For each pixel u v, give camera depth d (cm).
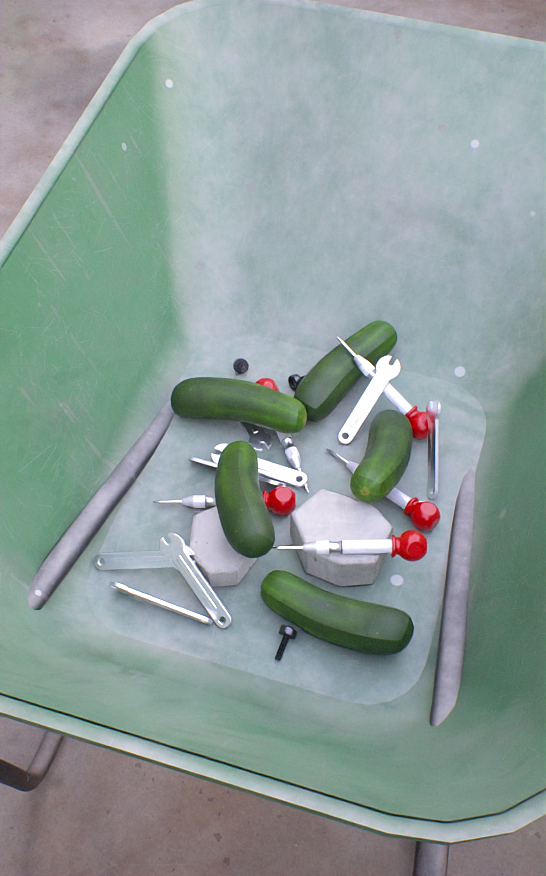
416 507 110.9
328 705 100.6
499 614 98.2
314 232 125.8
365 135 123.6
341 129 124.0
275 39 124.5
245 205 126.9
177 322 125.2
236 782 73.5
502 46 119.7
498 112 120.4
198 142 125.2
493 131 120.7
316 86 124.1
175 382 123.0
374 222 124.3
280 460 117.2
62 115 201.2
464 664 99.9
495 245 121.8
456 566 107.5
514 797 74.0
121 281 116.8
